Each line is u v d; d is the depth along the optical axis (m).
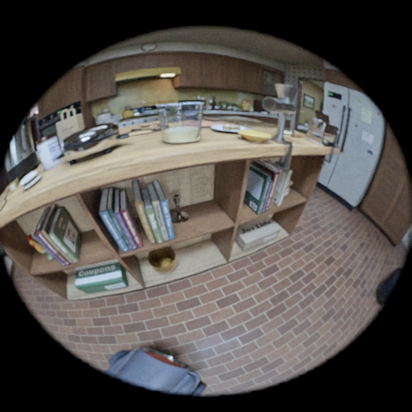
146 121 1.812
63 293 0.650
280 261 1.105
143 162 0.347
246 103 2.204
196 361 0.542
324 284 0.890
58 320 0.556
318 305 0.764
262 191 0.708
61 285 0.676
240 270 1.064
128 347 0.570
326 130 0.535
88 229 0.694
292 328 0.670
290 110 0.408
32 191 0.261
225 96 2.431
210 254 1.046
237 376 0.430
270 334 0.664
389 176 0.926
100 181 0.329
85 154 0.350
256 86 2.156
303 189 0.930
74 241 0.566
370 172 1.117
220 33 0.824
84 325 0.616
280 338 0.628
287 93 0.357
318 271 0.992
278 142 0.486
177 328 0.726
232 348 0.613
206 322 0.765
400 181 0.755
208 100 2.400
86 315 0.687
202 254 1.046
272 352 0.552
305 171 0.868
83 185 0.313
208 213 0.811
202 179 0.789
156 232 0.604
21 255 0.393
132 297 0.871
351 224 1.386
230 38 0.990
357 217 1.481
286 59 1.464
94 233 0.684
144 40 0.851
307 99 2.937
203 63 1.599
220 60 1.611
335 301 0.750
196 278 1.018
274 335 0.654
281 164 0.537
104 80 1.272
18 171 0.318
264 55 1.557
